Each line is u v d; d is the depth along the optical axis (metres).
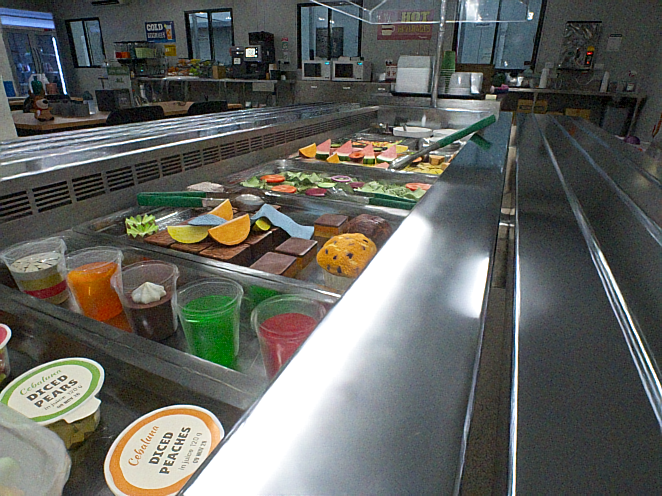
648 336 0.221
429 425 0.162
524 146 0.852
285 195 0.804
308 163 1.112
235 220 0.603
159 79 7.459
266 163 1.089
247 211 0.736
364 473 0.142
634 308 0.249
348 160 1.251
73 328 0.376
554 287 0.273
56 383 0.301
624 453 0.150
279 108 1.573
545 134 1.057
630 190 0.528
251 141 1.075
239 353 0.443
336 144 1.388
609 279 0.276
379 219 0.571
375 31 6.213
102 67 7.967
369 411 0.169
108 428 0.314
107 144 0.776
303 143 1.307
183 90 8.115
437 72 1.805
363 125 1.811
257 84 6.639
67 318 0.391
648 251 0.335
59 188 0.620
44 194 0.600
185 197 0.718
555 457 0.149
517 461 0.147
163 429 0.265
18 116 2.428
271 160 1.124
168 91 7.513
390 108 1.944
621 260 0.317
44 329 0.376
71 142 0.768
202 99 8.007
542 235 0.364
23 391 0.292
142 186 0.743
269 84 6.550
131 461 0.242
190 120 1.143
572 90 5.139
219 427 0.267
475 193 0.491
